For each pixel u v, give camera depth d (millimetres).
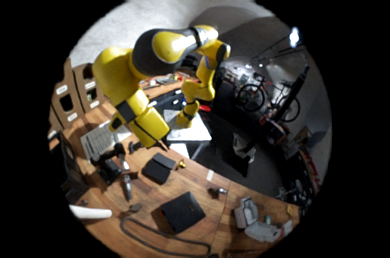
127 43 686
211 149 1744
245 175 1514
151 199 303
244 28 1296
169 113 922
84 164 257
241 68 9917
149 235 192
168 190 354
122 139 443
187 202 304
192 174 444
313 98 1225
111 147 386
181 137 751
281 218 290
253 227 235
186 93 646
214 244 207
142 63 119
